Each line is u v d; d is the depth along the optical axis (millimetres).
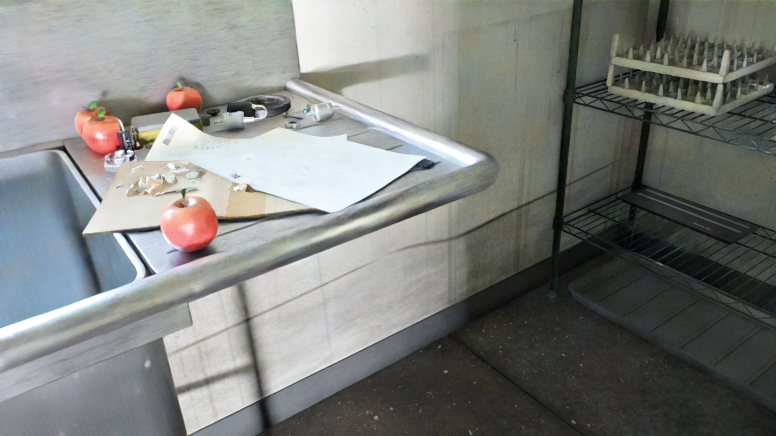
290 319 1544
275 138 993
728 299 1970
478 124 1691
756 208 1868
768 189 1821
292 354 1589
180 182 840
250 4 1152
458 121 1642
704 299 2022
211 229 662
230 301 1420
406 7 1417
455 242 1809
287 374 1604
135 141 976
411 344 1847
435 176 829
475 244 1866
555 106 1857
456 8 1504
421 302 1815
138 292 578
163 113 1044
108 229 724
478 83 1636
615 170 2176
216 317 1413
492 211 1858
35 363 540
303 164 873
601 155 2092
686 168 2017
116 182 840
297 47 1293
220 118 1109
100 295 572
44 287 1072
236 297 1425
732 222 1850
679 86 1642
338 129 1022
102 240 842
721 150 1902
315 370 1658
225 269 618
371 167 867
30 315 1074
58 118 1030
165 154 932
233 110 1072
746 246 1756
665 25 1927
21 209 1008
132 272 687
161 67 1098
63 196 1029
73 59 1012
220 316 1418
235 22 1147
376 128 1012
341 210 706
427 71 1520
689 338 1846
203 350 1424
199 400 1467
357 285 1638
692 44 1739
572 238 2168
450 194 768
